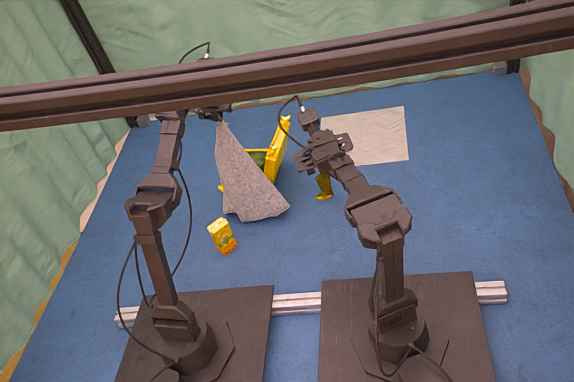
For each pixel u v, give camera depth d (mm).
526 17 585
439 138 1872
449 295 1382
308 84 643
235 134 2143
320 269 1582
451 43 597
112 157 2179
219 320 1464
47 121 710
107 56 2141
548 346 1295
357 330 1355
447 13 1953
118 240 1854
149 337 1488
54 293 1745
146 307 1562
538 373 1257
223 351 1395
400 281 1122
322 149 1212
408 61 623
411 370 1209
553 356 1277
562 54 1599
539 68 1806
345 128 2020
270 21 2022
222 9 1999
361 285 1456
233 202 1719
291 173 1908
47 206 1781
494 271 1460
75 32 2039
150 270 1260
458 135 1862
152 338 1483
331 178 1846
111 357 1528
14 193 1679
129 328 1584
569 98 1493
